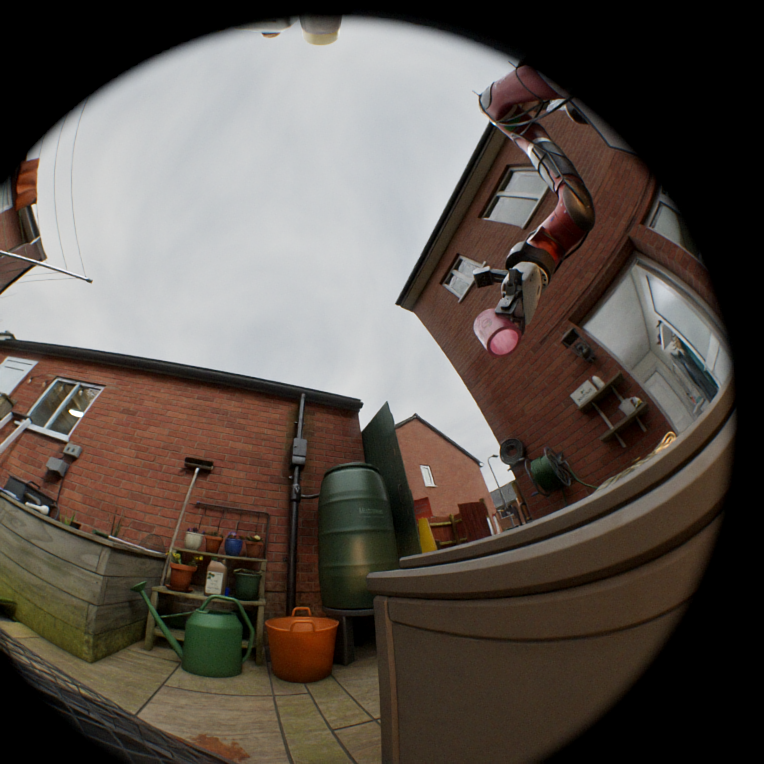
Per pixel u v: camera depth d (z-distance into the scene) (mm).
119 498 1259
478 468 9898
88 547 548
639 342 1516
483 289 2382
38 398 1309
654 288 621
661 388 1389
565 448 1315
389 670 153
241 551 1400
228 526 1481
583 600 50
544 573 74
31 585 298
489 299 2286
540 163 190
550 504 1341
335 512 1340
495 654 80
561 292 1357
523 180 1625
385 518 1327
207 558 1281
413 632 153
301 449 1988
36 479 953
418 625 148
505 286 295
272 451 2031
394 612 183
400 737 92
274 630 752
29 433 1085
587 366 1172
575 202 162
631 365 1875
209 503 1535
